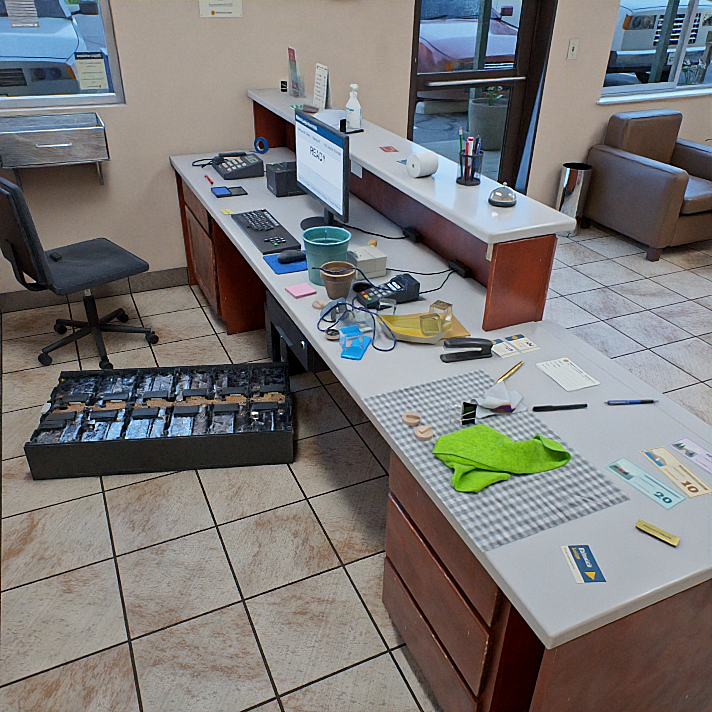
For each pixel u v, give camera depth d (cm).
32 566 212.0
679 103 487.5
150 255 375.7
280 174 291.5
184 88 341.0
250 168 319.8
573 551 122.3
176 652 187.0
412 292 208.1
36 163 301.0
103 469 247.0
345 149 227.5
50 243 350.3
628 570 119.0
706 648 138.8
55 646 188.2
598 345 341.2
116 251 314.7
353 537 224.7
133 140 342.8
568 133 458.2
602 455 146.4
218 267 320.9
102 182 343.2
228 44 339.8
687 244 465.7
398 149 251.8
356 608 200.4
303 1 345.0
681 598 121.0
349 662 185.3
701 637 134.6
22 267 285.9
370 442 268.8
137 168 350.2
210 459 250.8
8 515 230.8
